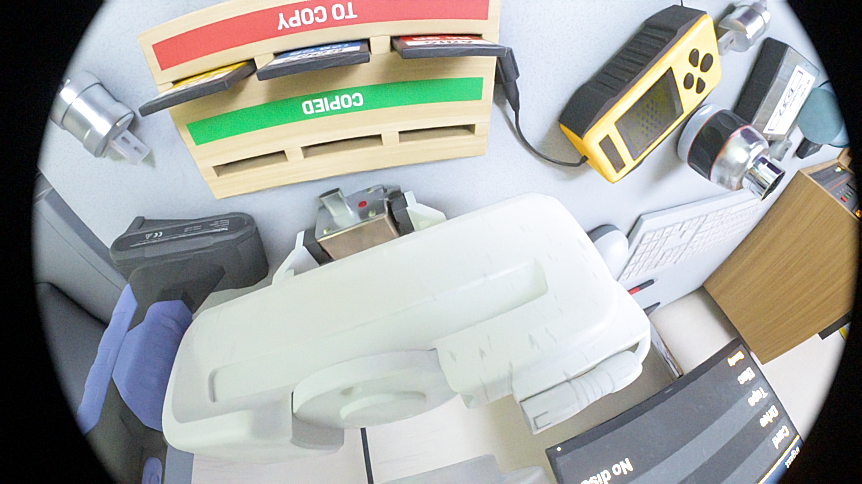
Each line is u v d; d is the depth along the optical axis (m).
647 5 0.114
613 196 0.233
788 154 0.291
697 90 0.127
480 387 0.075
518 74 0.124
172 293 0.110
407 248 0.116
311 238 0.149
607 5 0.113
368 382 0.069
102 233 0.120
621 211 0.255
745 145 0.144
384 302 0.099
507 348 0.078
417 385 0.081
